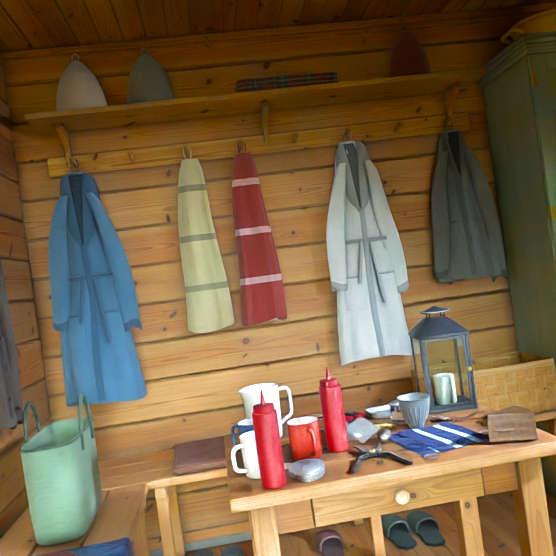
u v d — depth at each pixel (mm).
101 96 2390
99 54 2550
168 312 2566
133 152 2542
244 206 2535
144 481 2137
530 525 1362
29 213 2506
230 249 2601
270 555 1293
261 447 1272
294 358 2633
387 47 2698
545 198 2350
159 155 2554
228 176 2606
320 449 1439
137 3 2251
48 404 2493
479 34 2748
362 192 2567
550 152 2335
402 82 2471
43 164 2516
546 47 2322
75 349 2408
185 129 2586
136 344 2580
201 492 2570
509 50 2421
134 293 2462
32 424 2257
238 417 2593
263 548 1291
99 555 1559
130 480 2171
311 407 2631
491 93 2653
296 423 1491
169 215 2573
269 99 2452
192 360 2574
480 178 2631
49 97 2523
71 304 2429
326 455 1456
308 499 1265
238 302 2601
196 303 2489
